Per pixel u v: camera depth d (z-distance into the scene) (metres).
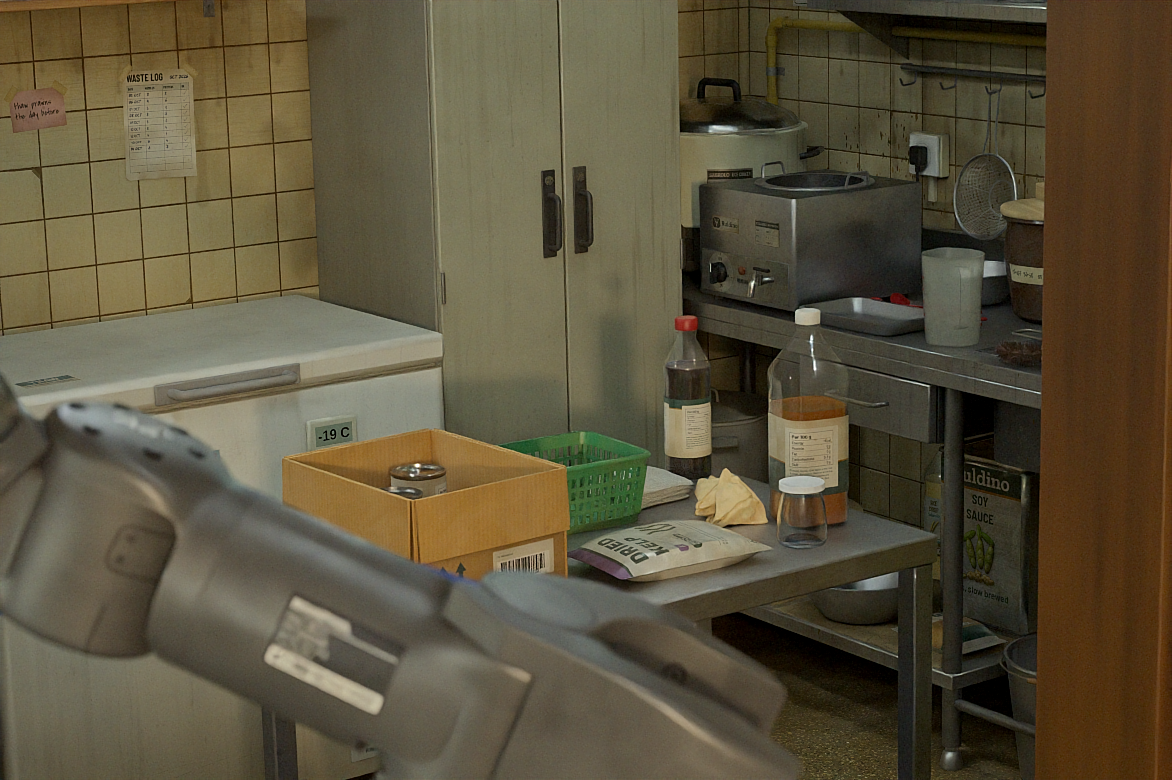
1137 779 2.238
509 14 4.702
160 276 4.909
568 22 4.783
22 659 4.165
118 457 0.812
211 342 4.508
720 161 5.179
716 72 5.633
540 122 4.783
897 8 4.909
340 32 4.877
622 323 4.977
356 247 4.947
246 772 4.457
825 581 3.311
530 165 4.786
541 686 0.786
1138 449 2.180
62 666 4.211
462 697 0.797
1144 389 2.164
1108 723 2.258
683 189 5.212
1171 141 2.099
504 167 4.752
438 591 0.821
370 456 3.394
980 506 4.847
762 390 5.819
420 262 4.756
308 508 3.266
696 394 3.698
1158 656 2.197
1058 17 2.183
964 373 4.454
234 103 4.942
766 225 4.872
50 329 4.669
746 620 5.602
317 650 0.805
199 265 4.955
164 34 4.830
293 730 3.455
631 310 4.984
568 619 0.812
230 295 5.005
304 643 0.805
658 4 4.901
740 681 0.854
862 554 3.344
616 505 3.494
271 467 4.385
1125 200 2.151
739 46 5.661
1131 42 2.119
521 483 3.178
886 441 5.488
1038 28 4.936
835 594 4.884
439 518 3.103
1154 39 2.098
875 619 4.914
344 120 4.913
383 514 3.127
